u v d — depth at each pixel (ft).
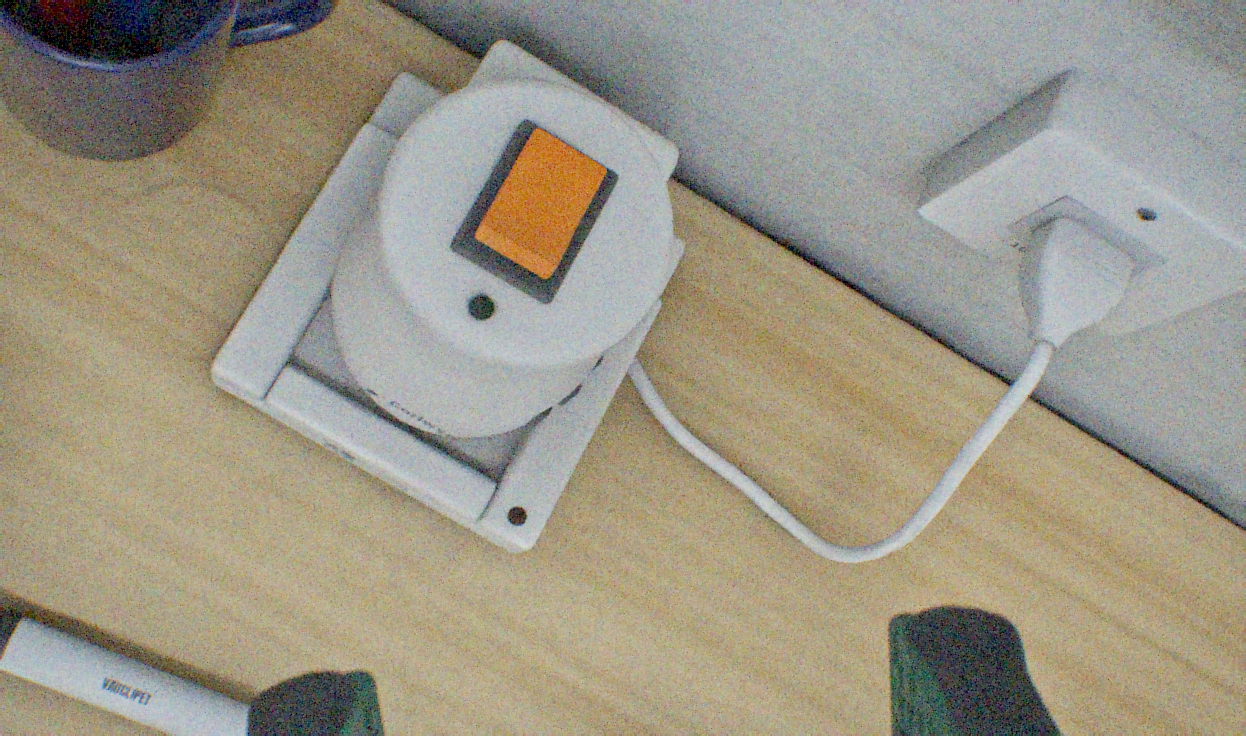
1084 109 1.466
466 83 1.898
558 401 1.593
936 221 1.697
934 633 0.540
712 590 1.858
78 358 1.698
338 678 0.551
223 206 1.779
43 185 1.725
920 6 1.506
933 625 0.544
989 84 1.565
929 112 1.655
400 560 1.756
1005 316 1.972
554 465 1.733
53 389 1.684
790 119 1.793
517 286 1.336
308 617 1.714
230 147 1.796
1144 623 2.022
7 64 1.556
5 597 1.628
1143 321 1.684
